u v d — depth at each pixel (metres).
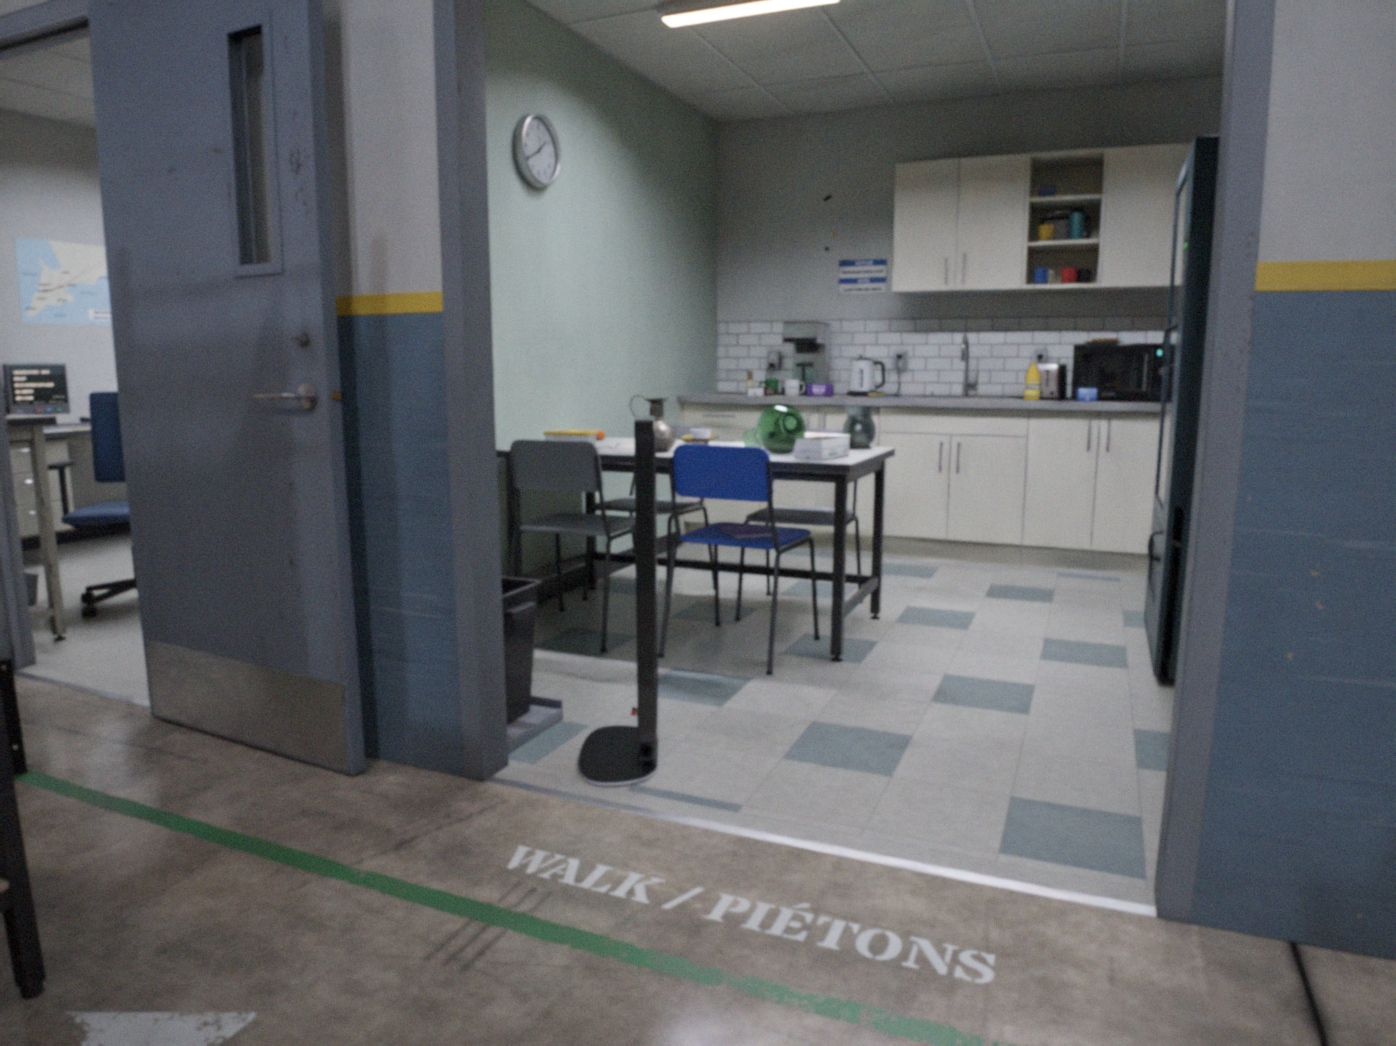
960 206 4.971
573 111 4.229
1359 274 1.495
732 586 4.592
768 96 5.182
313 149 2.147
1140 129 4.858
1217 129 4.717
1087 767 2.483
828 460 3.322
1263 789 1.675
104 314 5.833
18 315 5.343
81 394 5.736
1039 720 2.823
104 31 2.443
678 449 3.337
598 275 4.545
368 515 2.415
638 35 4.220
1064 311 5.151
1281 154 1.517
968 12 3.913
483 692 2.377
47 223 5.454
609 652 3.516
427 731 2.451
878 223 5.476
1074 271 4.893
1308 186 1.509
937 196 5.009
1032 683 3.160
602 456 3.600
